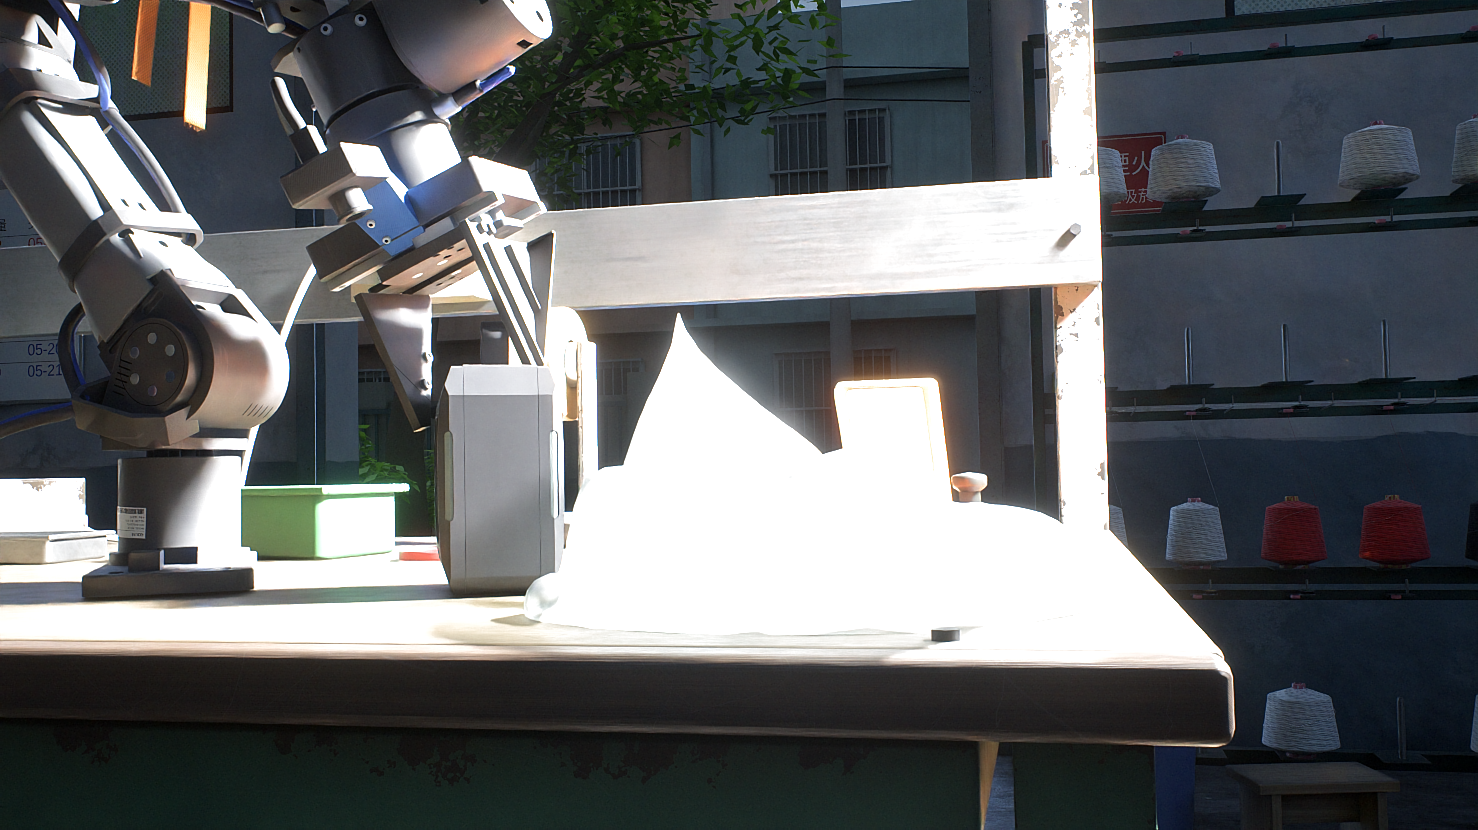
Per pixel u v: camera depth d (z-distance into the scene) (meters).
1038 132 4.065
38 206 0.729
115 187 0.739
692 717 0.392
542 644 0.428
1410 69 3.838
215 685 0.427
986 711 0.373
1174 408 3.947
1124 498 3.969
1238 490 3.899
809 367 17.353
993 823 3.200
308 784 0.436
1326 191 3.876
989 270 1.130
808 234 1.165
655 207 1.197
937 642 0.411
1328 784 2.625
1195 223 3.306
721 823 0.405
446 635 0.455
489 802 0.422
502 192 0.652
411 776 0.428
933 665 0.378
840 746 0.398
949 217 1.139
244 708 0.425
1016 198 1.127
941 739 0.378
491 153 12.440
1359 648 3.811
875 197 1.154
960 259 1.135
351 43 0.661
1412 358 3.808
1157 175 3.215
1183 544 3.165
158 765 0.449
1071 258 1.115
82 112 0.773
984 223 1.132
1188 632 0.422
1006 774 3.706
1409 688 3.778
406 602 0.579
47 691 0.441
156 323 0.682
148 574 0.629
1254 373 3.901
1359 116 3.864
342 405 4.671
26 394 4.812
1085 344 1.129
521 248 0.694
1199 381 3.934
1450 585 3.764
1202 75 3.965
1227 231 3.283
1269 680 3.861
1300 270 3.884
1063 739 0.370
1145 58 4.003
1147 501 3.954
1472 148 3.067
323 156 0.590
